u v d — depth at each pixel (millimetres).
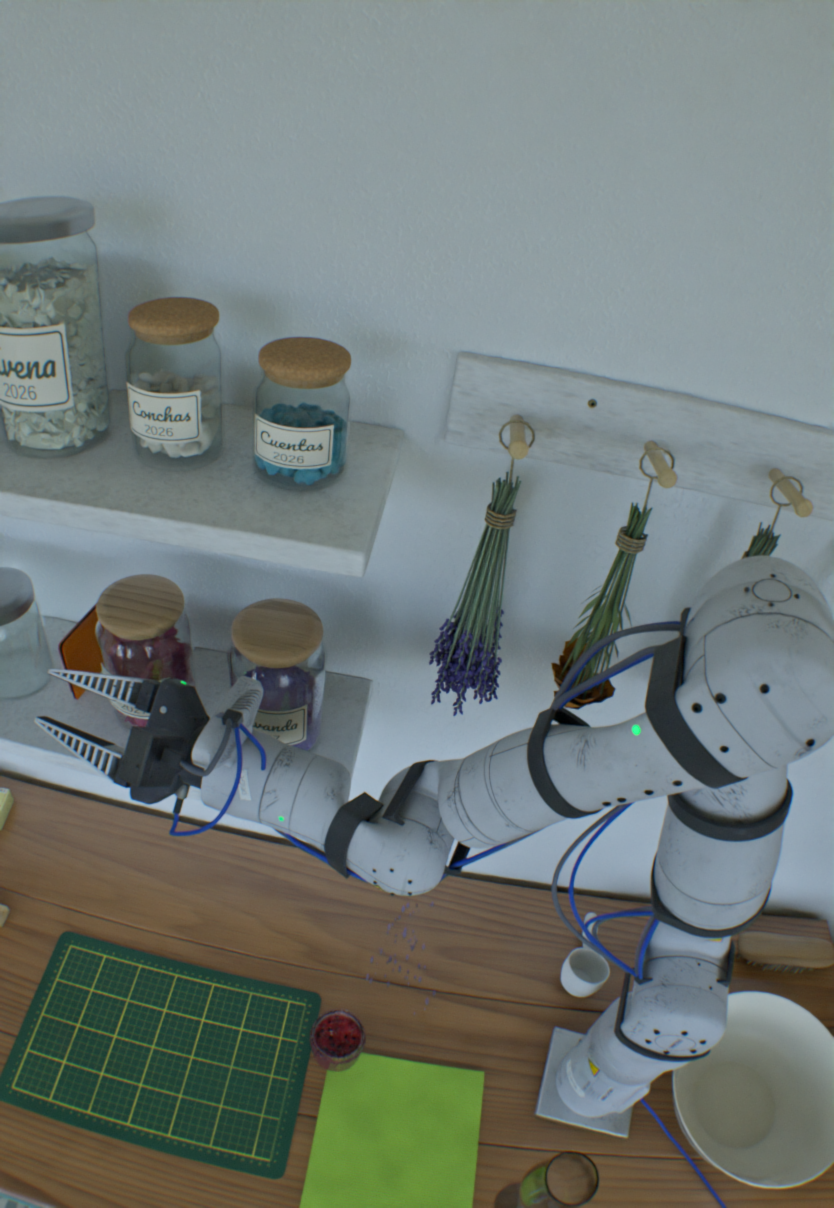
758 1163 740
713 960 638
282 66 481
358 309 595
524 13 440
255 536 513
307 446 532
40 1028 805
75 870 986
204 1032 840
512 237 543
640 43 441
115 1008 844
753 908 506
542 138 494
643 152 488
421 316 592
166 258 584
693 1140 707
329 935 969
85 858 1003
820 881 1004
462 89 479
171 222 565
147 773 548
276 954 938
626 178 502
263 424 530
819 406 585
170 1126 745
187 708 621
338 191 537
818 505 623
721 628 390
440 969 948
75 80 496
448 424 630
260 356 514
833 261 510
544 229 535
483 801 508
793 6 405
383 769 951
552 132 490
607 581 659
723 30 425
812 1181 737
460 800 523
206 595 809
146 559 789
